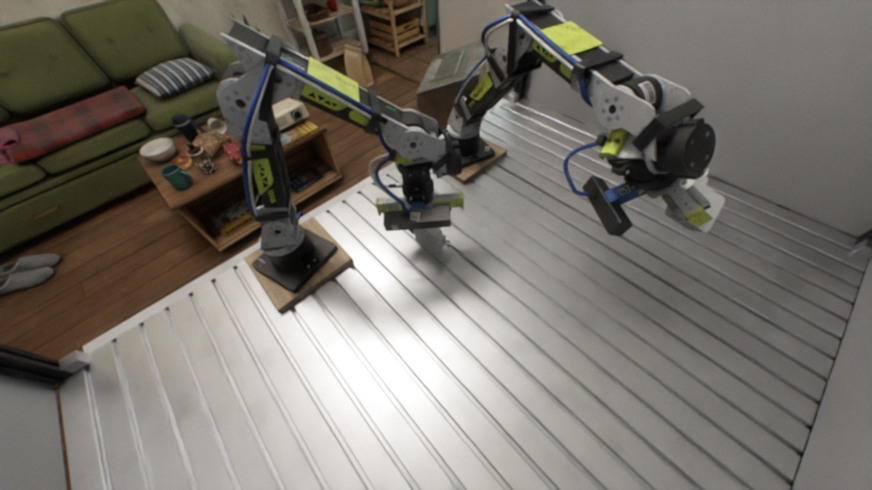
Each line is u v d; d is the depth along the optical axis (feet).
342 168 6.983
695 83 2.502
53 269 5.589
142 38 6.792
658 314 2.039
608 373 1.854
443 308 2.146
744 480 1.511
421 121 1.719
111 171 6.083
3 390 1.683
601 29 2.770
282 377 1.921
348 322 2.120
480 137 3.152
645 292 2.164
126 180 6.331
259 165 1.604
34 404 1.776
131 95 6.361
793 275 2.183
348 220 2.696
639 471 1.553
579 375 1.838
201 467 1.659
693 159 1.243
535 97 3.659
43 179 5.618
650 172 1.482
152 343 2.102
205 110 6.631
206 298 2.294
